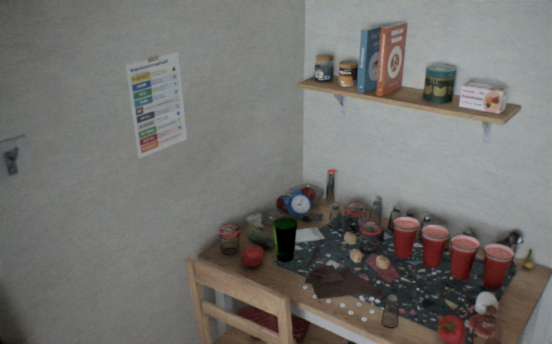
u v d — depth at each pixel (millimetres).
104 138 1581
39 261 1507
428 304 1758
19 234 1437
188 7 1715
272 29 2083
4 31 1275
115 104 1582
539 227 1942
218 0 1813
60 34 1390
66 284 1601
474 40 1859
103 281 1714
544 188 1885
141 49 1608
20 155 1365
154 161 1761
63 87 1434
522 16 1743
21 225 1436
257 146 2194
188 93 1808
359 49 2135
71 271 1604
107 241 1686
